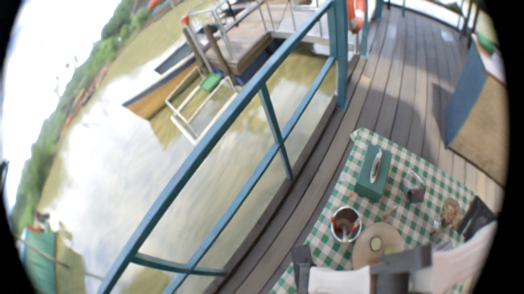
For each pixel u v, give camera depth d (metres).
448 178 0.389
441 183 0.401
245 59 2.906
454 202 0.316
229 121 0.686
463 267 0.072
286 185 1.405
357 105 1.603
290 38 0.849
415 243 0.364
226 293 1.103
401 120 1.309
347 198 0.566
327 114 1.627
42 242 2.482
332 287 0.276
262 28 3.369
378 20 2.270
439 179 0.413
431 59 1.463
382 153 0.523
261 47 3.147
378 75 1.694
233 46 3.340
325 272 0.320
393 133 1.289
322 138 1.569
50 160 12.793
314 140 1.532
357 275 0.233
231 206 0.945
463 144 0.733
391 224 0.444
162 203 0.563
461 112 0.718
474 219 0.142
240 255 1.210
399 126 1.292
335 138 1.514
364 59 1.910
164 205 0.569
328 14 1.086
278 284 0.492
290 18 3.231
